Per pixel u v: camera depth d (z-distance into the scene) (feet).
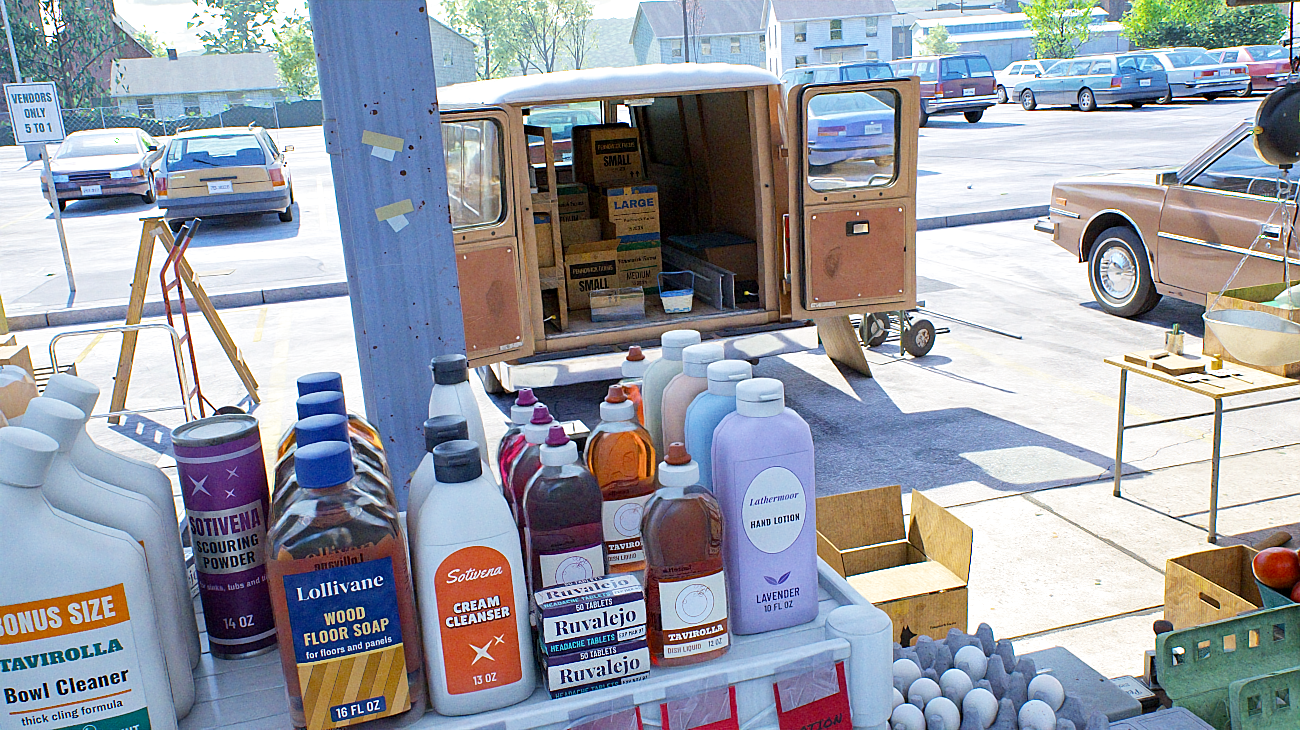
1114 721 5.632
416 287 5.224
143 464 2.656
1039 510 15.007
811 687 2.572
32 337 31.421
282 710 2.536
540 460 2.714
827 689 2.586
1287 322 10.519
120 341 30.102
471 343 17.936
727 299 20.841
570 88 18.611
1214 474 13.504
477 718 2.376
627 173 23.372
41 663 2.155
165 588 2.448
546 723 2.398
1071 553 13.670
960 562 9.458
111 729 2.222
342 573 2.283
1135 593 12.580
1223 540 13.772
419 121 5.057
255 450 2.721
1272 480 15.531
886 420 19.185
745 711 2.555
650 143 28.705
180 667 2.498
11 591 2.112
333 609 2.295
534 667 2.518
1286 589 6.521
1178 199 23.087
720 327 20.186
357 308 5.750
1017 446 17.497
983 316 26.380
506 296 18.177
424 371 5.327
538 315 19.252
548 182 19.202
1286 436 17.189
